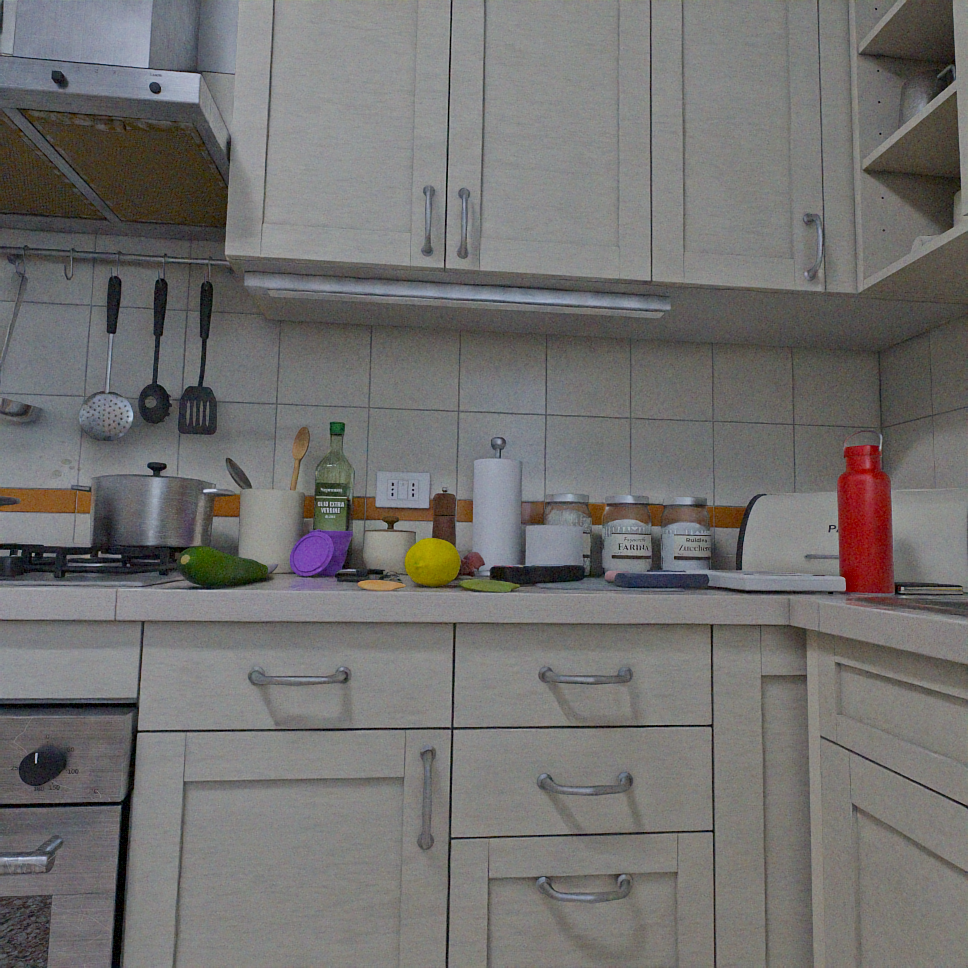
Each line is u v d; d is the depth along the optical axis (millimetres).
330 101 1184
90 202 1302
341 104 1186
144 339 1431
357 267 1175
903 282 1193
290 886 844
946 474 1394
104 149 1121
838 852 825
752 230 1249
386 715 866
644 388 1541
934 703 690
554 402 1516
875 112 1265
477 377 1501
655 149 1234
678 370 1554
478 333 1510
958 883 653
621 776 888
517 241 1190
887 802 743
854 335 1492
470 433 1489
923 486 1457
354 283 1211
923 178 1263
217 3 1518
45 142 1104
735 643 924
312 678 824
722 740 910
